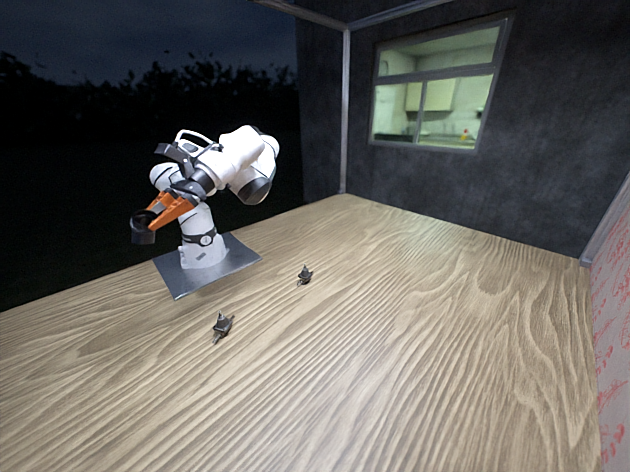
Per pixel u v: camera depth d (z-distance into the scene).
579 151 1.570
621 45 1.327
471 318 0.670
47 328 0.657
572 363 0.548
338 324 0.657
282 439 0.427
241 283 0.821
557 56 1.508
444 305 0.716
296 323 0.662
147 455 0.409
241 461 0.401
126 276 0.865
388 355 0.572
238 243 1.054
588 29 1.390
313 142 3.422
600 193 1.562
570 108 1.538
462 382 0.513
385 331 0.634
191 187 0.475
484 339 0.608
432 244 1.045
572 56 1.465
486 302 0.725
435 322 0.659
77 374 0.539
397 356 0.569
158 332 0.640
